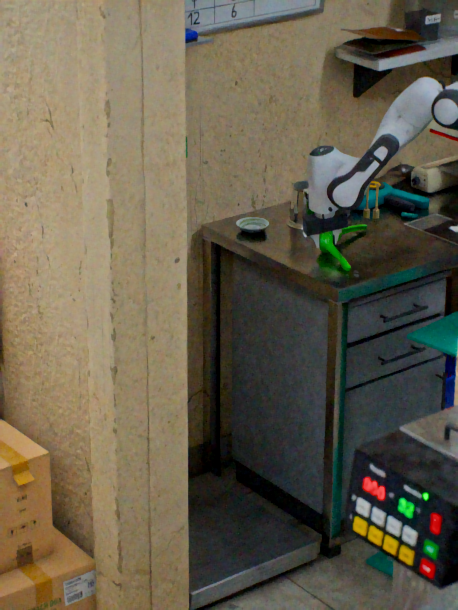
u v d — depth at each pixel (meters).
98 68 3.781
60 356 4.471
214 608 4.670
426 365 4.948
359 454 2.910
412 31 5.096
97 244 3.975
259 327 4.995
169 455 4.265
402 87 5.361
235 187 5.070
